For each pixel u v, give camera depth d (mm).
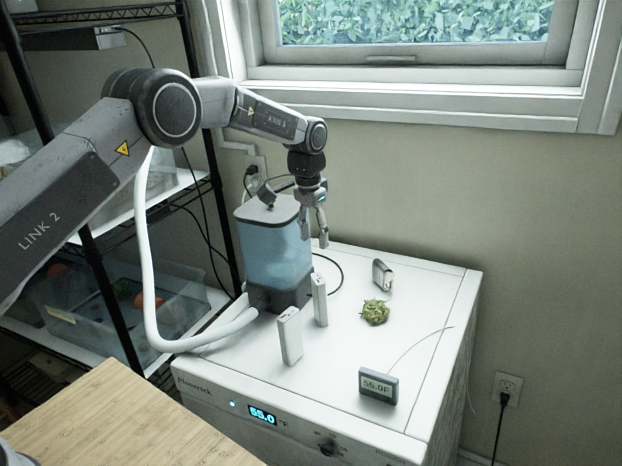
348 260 1130
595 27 759
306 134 675
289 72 1135
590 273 964
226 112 530
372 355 835
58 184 387
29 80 782
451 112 923
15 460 421
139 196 1024
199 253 1570
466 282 1014
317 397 759
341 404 743
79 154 398
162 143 457
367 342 867
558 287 1013
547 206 938
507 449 1331
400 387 765
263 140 1202
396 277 1050
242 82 1168
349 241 1231
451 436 1056
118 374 803
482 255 1063
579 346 1059
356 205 1162
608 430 1134
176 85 452
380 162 1070
